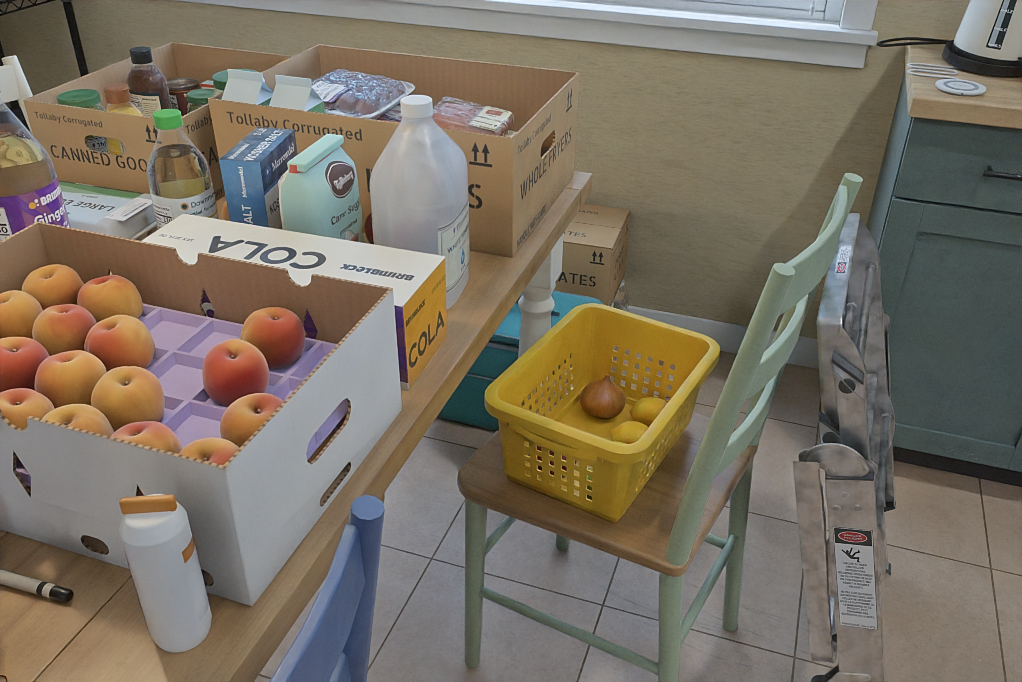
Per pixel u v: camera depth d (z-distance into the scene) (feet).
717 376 8.263
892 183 6.083
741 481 5.215
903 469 7.199
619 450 4.152
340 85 5.315
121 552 2.888
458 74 5.612
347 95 5.210
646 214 8.205
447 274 4.200
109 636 2.703
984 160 5.647
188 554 2.514
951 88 5.583
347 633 2.226
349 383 3.152
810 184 7.576
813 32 6.852
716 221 8.017
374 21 8.125
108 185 5.257
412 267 3.812
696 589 6.133
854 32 6.766
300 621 5.872
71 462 2.726
